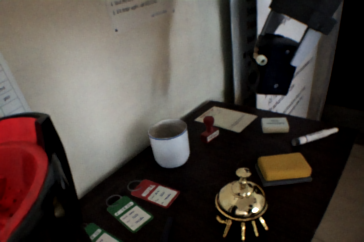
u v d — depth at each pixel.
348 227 1.033
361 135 1.469
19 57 0.365
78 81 0.454
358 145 1.408
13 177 0.139
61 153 0.128
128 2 0.450
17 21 0.340
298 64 0.340
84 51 0.437
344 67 1.322
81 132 0.504
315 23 0.282
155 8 0.499
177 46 0.592
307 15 0.284
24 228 0.080
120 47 0.485
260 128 0.569
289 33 0.754
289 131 0.531
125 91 0.539
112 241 0.427
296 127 0.536
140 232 0.428
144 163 0.581
